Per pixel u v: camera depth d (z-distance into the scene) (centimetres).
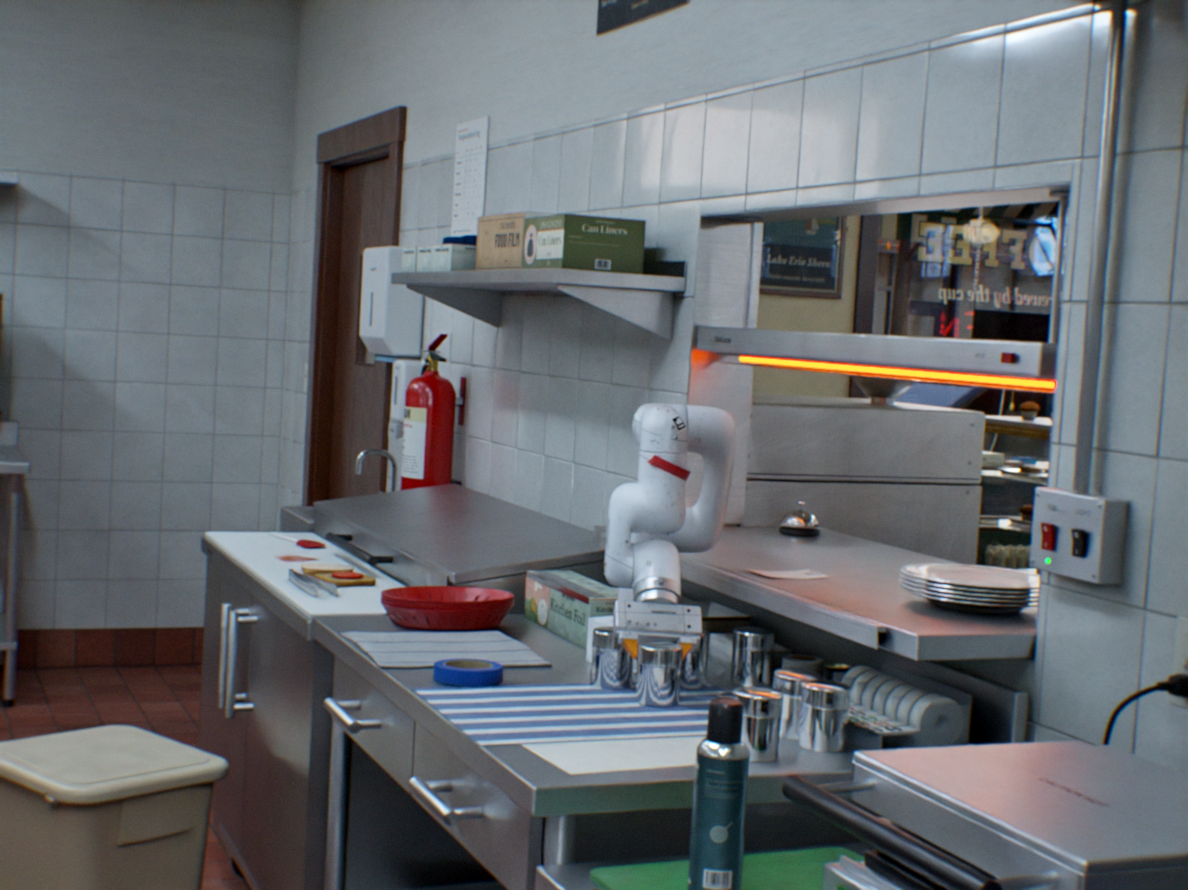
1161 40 224.4
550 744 237.8
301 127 693.8
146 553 697.4
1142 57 227.7
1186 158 219.5
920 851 160.3
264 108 700.5
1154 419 223.6
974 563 400.7
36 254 671.0
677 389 358.2
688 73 357.6
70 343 678.8
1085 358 231.8
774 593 272.7
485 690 269.7
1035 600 257.2
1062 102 243.0
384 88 578.4
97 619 692.1
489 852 238.3
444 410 481.0
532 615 335.7
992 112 258.4
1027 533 863.6
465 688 270.5
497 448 461.8
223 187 696.8
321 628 320.4
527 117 447.4
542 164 436.1
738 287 355.4
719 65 344.2
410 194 545.9
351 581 365.2
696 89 353.8
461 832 249.8
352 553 388.4
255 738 379.5
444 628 319.9
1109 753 195.3
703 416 284.2
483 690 269.6
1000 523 662.9
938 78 272.0
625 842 229.7
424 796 247.1
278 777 356.9
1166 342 222.0
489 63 477.2
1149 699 222.9
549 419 426.4
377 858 339.0
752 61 331.1
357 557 385.0
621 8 390.0
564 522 389.4
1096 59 236.4
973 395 1252.3
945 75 270.2
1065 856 155.3
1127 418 228.4
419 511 421.9
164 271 690.6
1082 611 235.8
